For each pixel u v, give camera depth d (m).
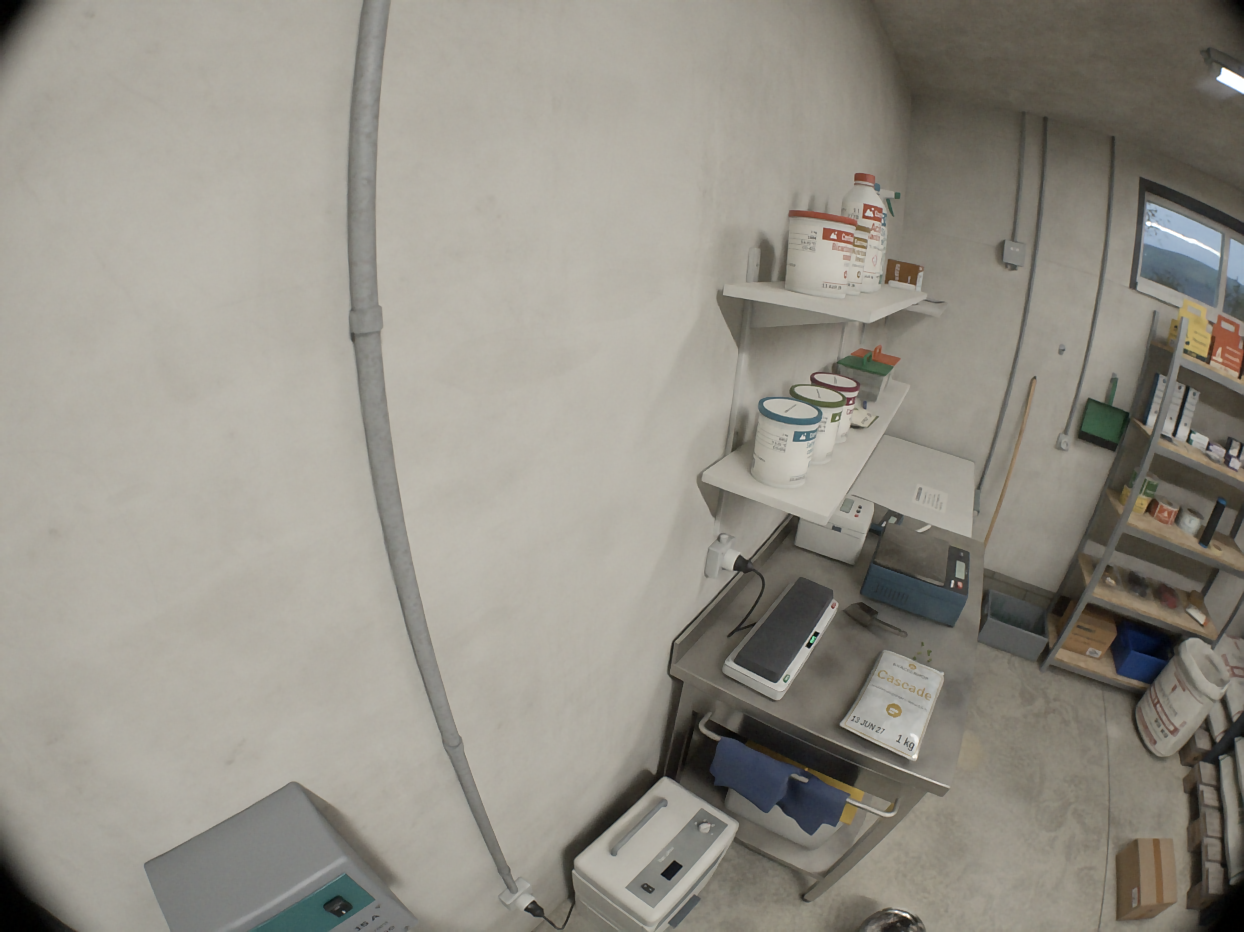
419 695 0.487
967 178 1.902
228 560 0.289
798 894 1.143
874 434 1.097
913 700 0.896
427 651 0.450
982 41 1.102
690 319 0.726
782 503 0.795
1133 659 1.573
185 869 0.218
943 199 2.019
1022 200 1.765
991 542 2.355
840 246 0.679
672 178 0.589
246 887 0.234
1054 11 0.708
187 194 0.200
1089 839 0.999
